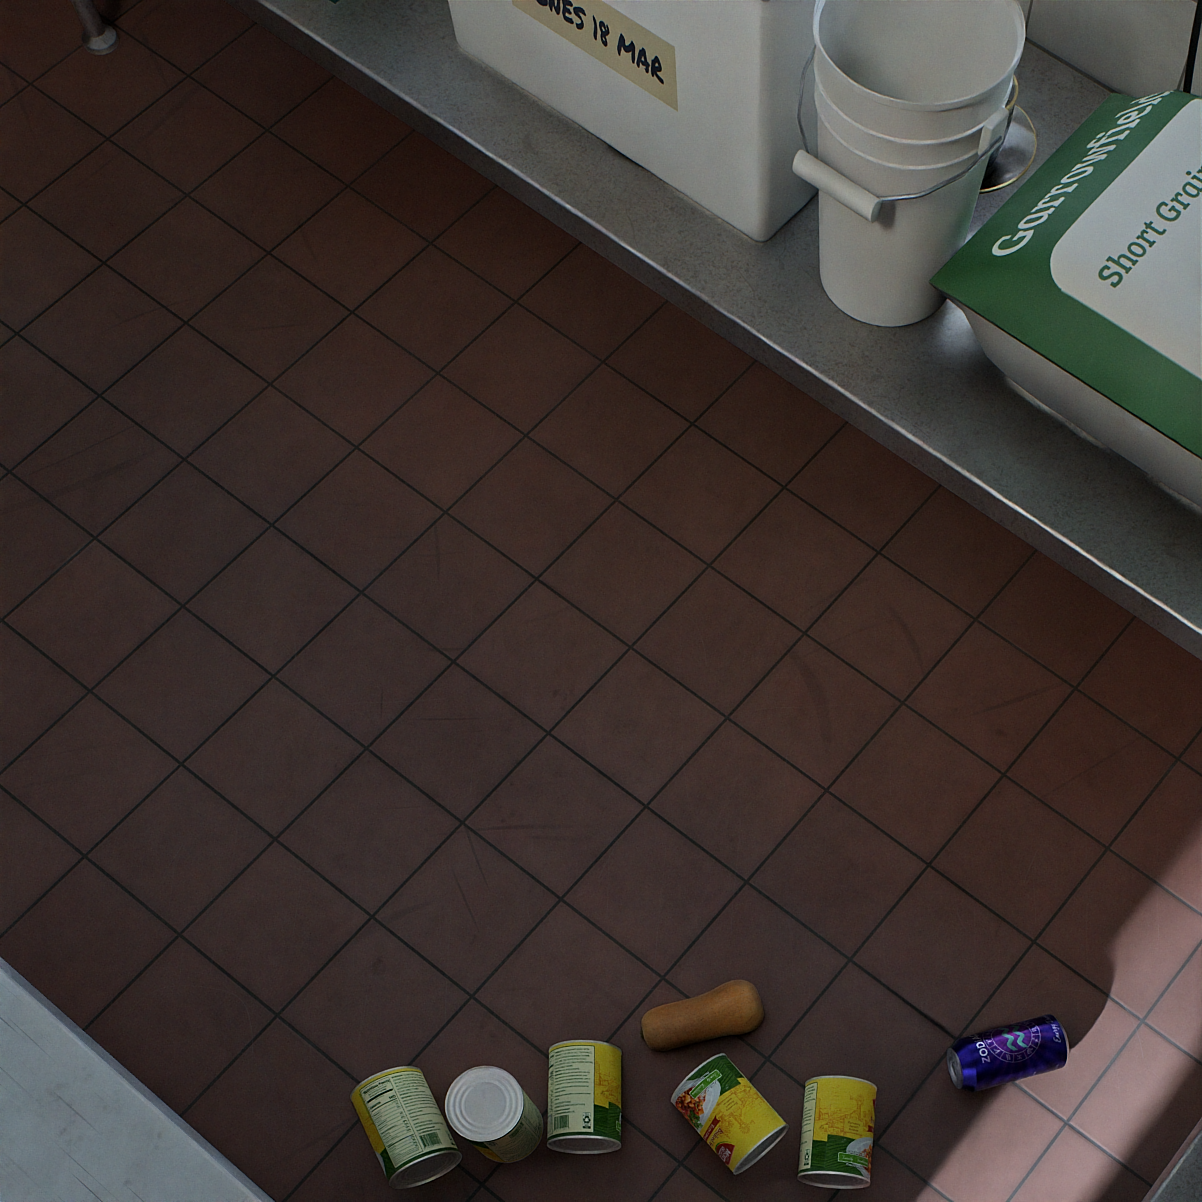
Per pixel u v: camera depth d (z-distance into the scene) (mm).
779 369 1050
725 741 1179
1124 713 1201
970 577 1236
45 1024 844
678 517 1243
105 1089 834
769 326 1035
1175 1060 1109
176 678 1178
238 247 1315
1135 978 1129
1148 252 915
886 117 855
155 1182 818
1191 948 1138
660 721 1182
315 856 1134
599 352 1294
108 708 1167
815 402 1286
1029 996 1121
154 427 1251
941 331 1039
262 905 1120
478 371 1282
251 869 1129
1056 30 1133
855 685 1199
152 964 1102
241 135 1355
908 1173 1074
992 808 1169
